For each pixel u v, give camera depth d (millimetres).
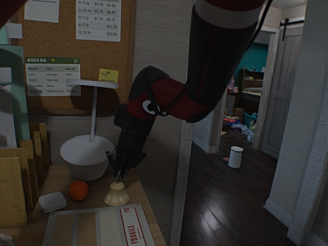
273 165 3200
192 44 321
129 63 879
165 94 501
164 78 516
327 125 1446
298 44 3026
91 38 817
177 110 500
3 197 500
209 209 2078
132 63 882
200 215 1981
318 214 1606
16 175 499
